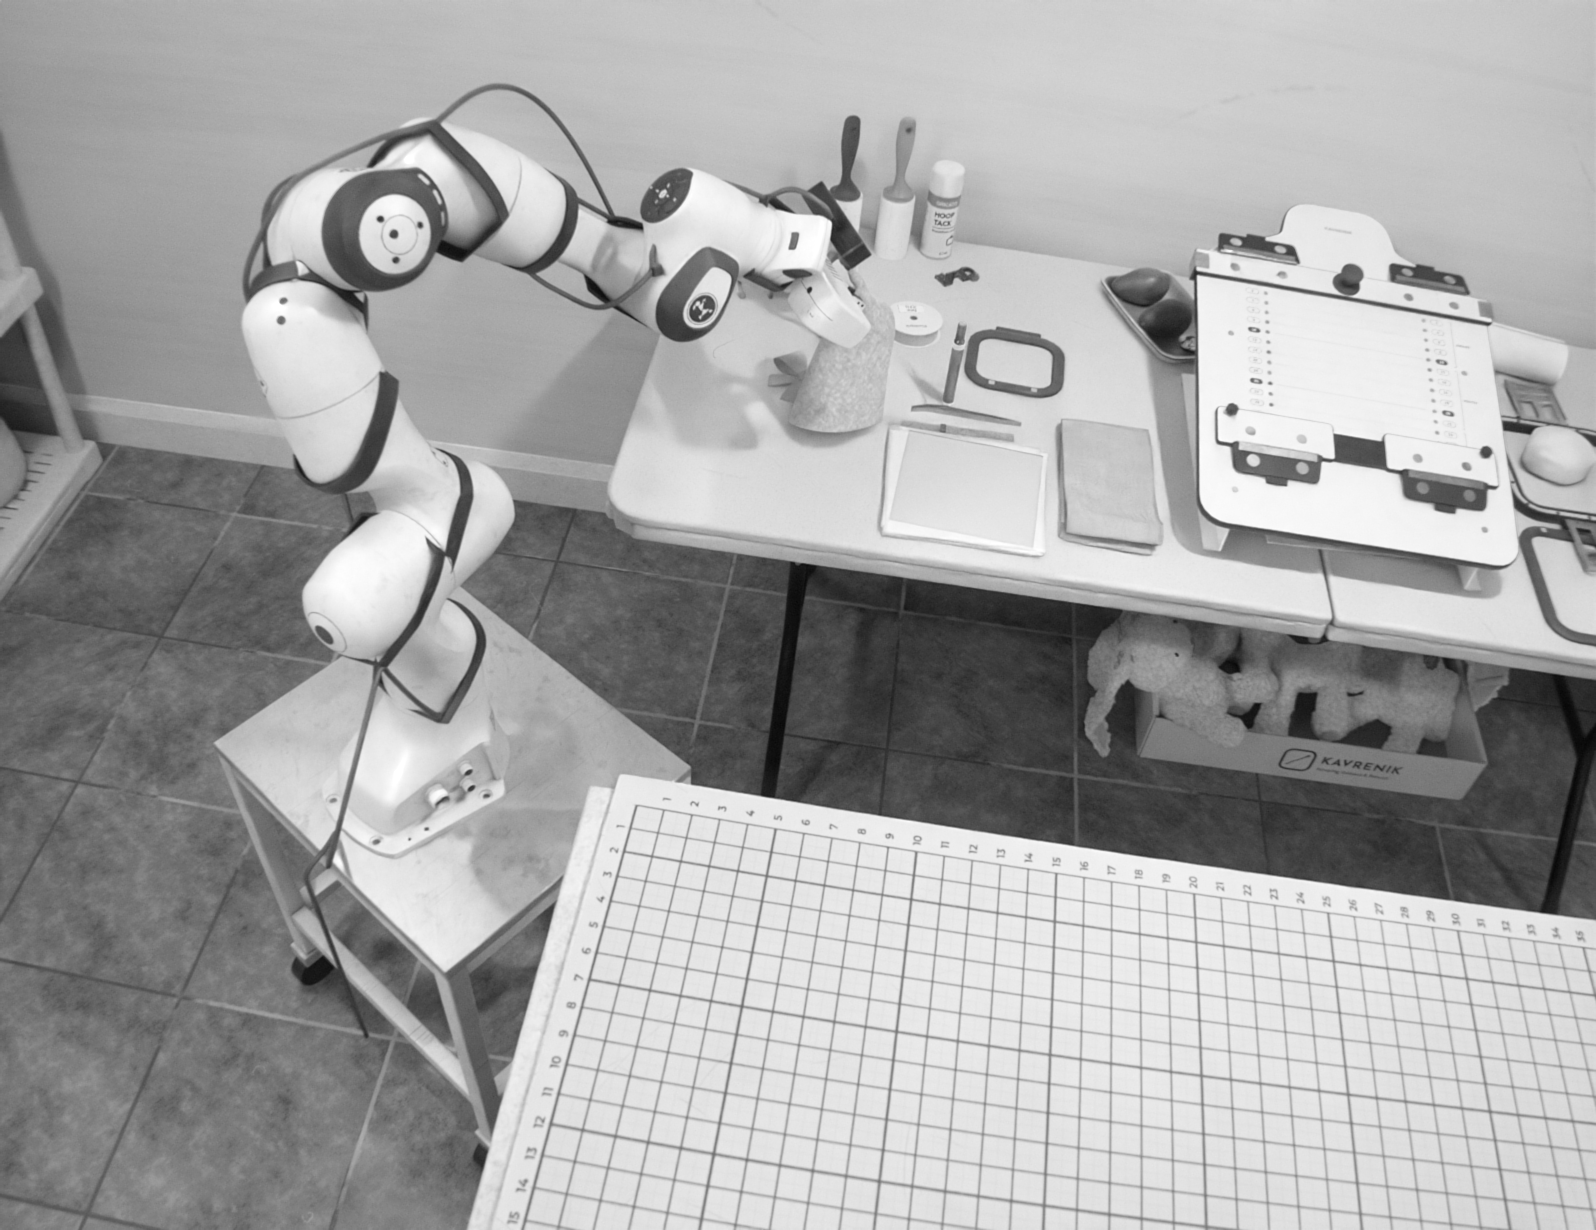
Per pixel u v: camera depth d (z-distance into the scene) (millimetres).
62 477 2565
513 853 1493
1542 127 1927
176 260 2387
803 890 1169
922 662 2514
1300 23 1869
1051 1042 1089
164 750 2213
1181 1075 1077
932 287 2051
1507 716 2554
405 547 1275
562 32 2008
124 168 2253
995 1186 1001
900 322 1935
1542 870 2303
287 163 2219
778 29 1972
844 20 1951
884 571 1668
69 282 2446
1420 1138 1052
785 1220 970
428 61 2062
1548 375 2013
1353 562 1710
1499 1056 1109
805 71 2017
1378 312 1806
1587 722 2562
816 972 1116
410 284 2377
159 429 2680
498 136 2148
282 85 2113
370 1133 1809
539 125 2127
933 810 2286
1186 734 2346
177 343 2529
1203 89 1962
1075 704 2479
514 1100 1022
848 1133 1021
